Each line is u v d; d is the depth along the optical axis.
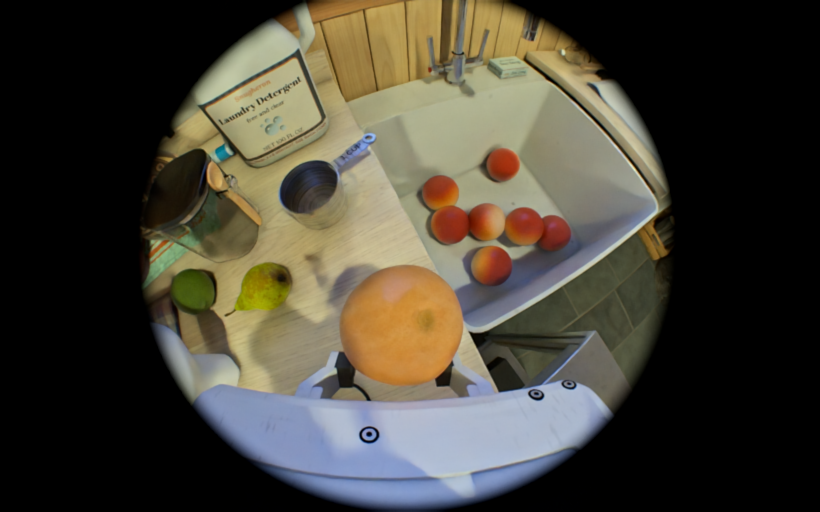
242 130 0.275
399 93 0.514
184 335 0.265
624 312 1.091
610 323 1.080
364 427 0.082
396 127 0.515
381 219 0.309
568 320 1.113
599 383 0.343
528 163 0.769
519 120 0.654
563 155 0.612
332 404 0.093
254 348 0.259
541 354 1.067
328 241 0.303
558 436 0.070
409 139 0.564
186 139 0.367
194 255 0.309
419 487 0.059
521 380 0.821
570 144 0.570
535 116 0.637
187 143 0.375
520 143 0.752
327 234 0.306
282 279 0.244
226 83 0.206
